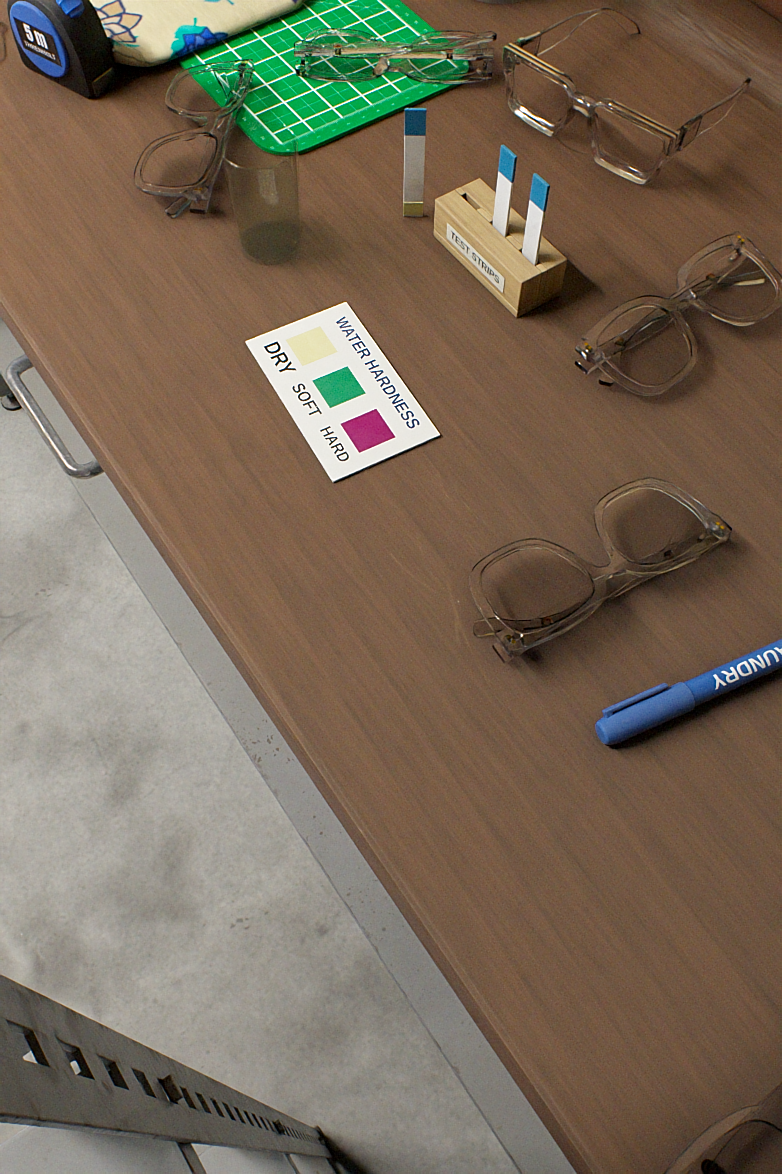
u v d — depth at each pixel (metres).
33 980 1.303
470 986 0.451
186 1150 0.339
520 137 0.728
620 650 0.530
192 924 1.337
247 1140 0.489
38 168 0.713
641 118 0.666
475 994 0.449
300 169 0.712
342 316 0.641
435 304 0.649
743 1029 0.441
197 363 0.626
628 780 0.496
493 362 0.625
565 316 0.644
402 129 0.732
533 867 0.476
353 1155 1.207
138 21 0.777
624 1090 0.430
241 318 0.644
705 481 0.582
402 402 0.608
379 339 0.635
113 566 1.602
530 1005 0.446
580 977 0.452
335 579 0.551
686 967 0.454
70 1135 0.333
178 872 1.370
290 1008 1.287
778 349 0.630
